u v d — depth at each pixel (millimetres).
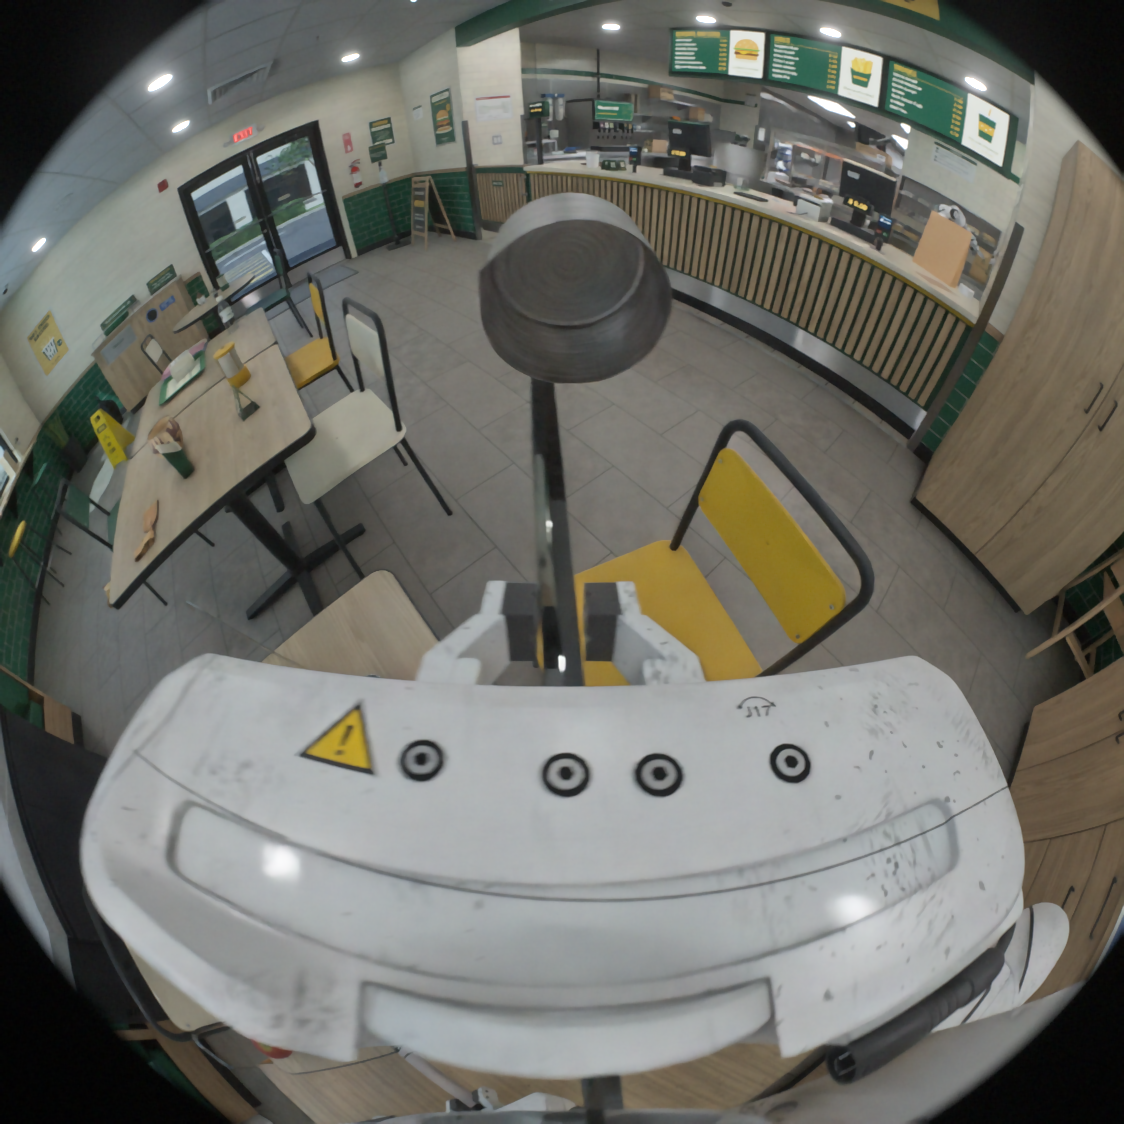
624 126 3508
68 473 2173
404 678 504
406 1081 191
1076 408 598
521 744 64
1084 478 666
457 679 85
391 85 2304
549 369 187
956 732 58
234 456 773
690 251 2189
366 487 1695
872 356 1717
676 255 2303
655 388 2005
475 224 3549
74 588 1414
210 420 885
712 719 69
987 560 1268
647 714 70
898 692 70
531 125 3199
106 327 1890
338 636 535
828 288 1676
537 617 122
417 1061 145
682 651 94
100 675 1121
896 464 1744
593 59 2786
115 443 1958
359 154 2902
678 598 881
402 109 2695
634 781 59
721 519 758
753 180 2751
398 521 1586
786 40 1114
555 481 151
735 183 2917
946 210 1453
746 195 1707
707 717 69
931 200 1860
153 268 2013
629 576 910
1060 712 703
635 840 50
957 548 1458
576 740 65
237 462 759
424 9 877
